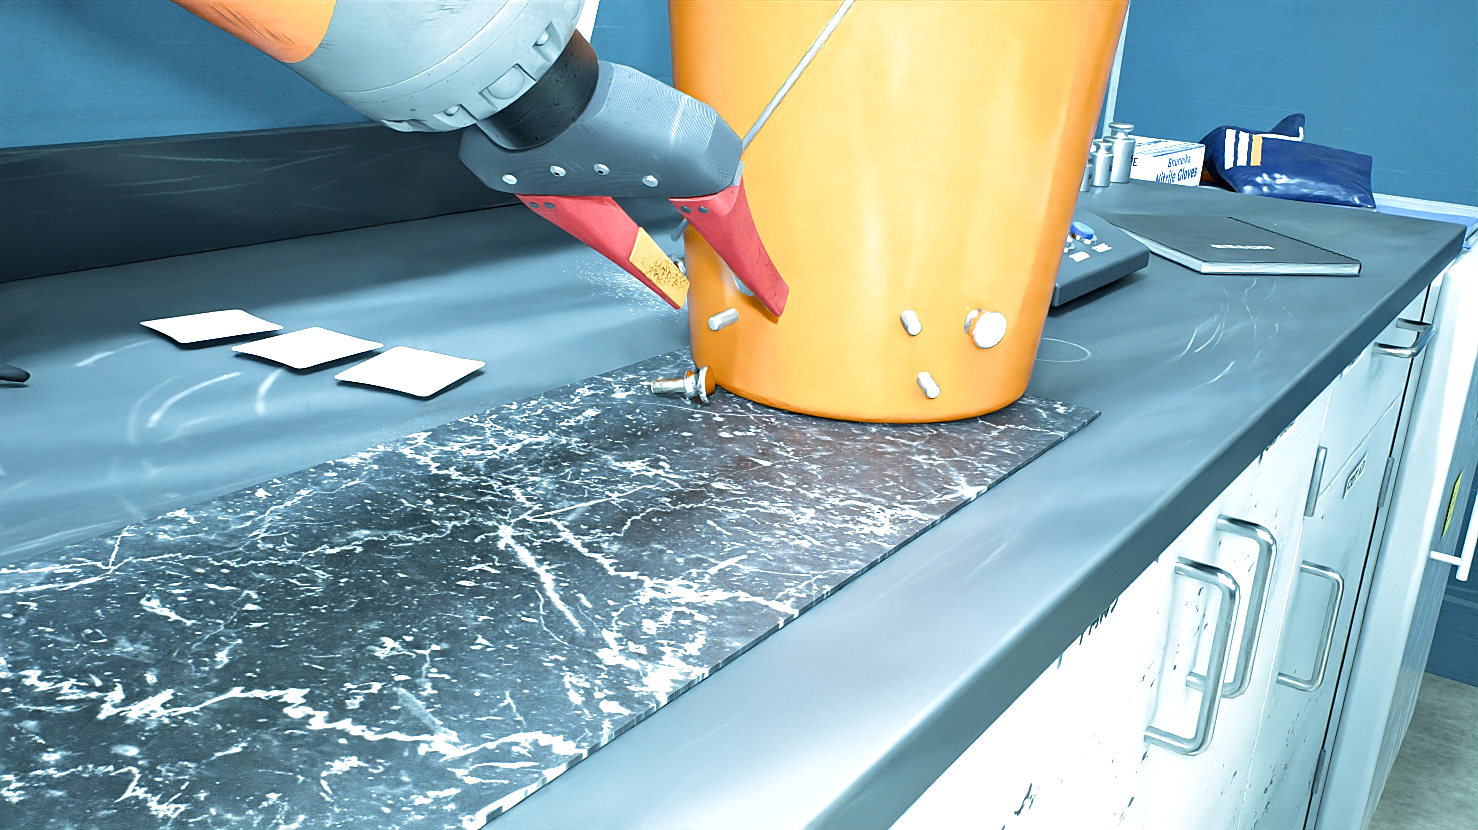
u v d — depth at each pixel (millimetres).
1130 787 797
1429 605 1841
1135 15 2411
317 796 351
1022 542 547
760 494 571
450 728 386
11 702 384
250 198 967
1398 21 2182
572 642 439
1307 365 842
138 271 883
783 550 518
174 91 920
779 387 670
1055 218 660
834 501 569
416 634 437
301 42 375
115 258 891
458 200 1138
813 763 386
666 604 469
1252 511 919
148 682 399
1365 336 1000
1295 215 1426
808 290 642
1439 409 1532
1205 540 813
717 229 523
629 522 534
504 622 449
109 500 530
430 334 784
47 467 558
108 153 870
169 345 731
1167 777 884
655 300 896
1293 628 1217
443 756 372
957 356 657
